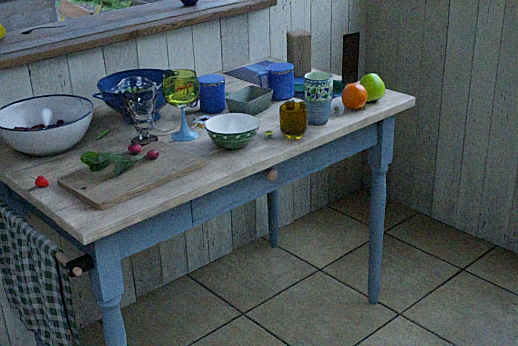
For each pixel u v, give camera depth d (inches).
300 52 91.91
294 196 118.03
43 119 77.22
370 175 127.88
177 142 74.54
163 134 76.31
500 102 102.34
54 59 80.20
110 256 62.46
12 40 81.45
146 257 99.41
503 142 104.12
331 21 110.69
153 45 88.93
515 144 102.67
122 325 66.58
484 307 96.92
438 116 111.78
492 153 106.22
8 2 200.77
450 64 106.87
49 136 68.69
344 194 127.85
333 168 123.05
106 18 90.28
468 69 104.71
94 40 80.78
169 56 91.19
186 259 105.31
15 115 75.57
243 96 83.20
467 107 107.08
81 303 93.98
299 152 73.22
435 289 101.32
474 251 109.99
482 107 104.96
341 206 124.83
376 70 118.67
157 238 66.70
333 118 79.42
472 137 108.08
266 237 115.86
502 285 101.50
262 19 100.39
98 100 85.92
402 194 123.27
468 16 101.82
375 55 117.78
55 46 78.26
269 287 102.90
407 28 110.89
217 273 106.70
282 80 84.18
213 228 106.96
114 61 85.74
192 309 98.67
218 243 108.78
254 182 73.51
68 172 68.56
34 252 66.69
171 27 87.60
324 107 76.32
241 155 70.86
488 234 111.69
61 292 67.61
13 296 78.93
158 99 77.24
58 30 85.18
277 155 70.99
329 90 75.73
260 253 111.46
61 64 80.99
